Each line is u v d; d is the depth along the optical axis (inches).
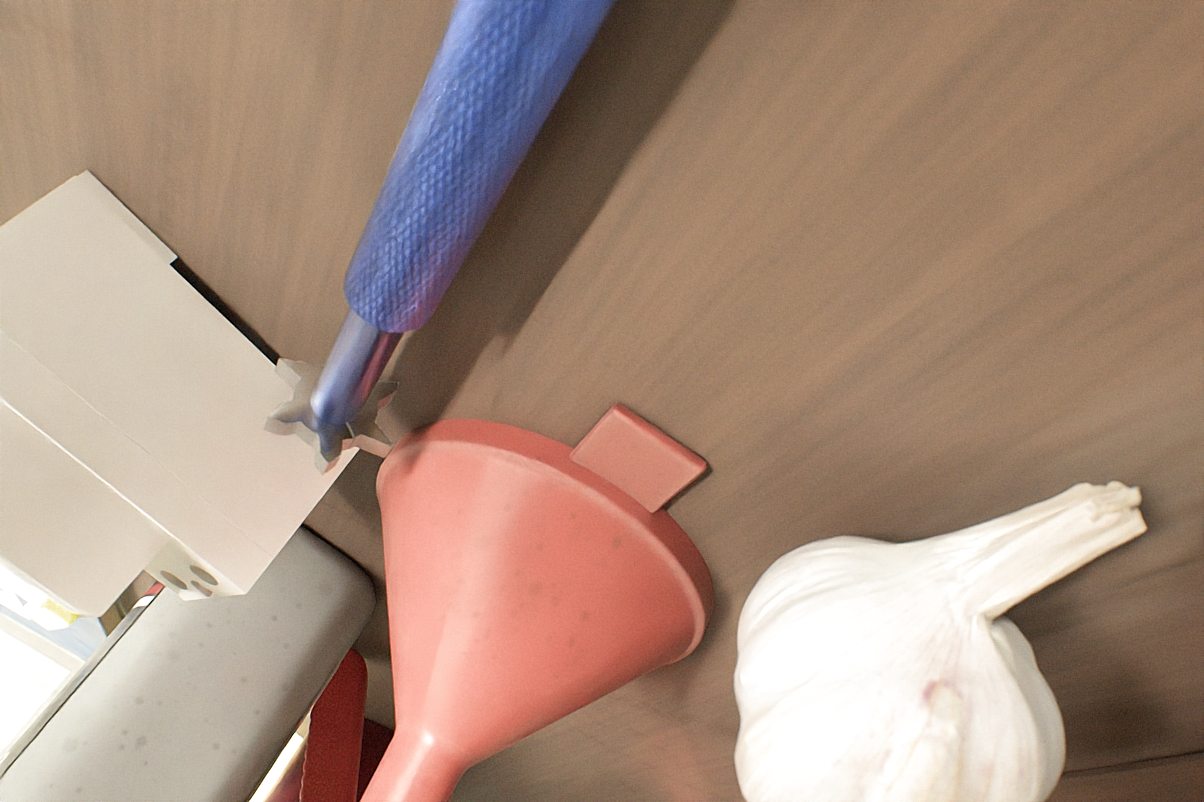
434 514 7.45
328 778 12.33
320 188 6.24
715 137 4.66
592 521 7.14
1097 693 6.75
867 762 4.77
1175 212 3.97
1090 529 4.92
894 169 4.38
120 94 6.40
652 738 11.22
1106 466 5.16
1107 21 3.55
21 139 7.34
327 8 5.09
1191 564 5.43
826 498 6.41
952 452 5.58
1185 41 3.49
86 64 6.32
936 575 5.29
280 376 7.38
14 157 7.58
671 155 4.85
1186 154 3.78
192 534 7.21
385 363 6.52
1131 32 3.54
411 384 7.59
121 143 6.82
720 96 4.48
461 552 7.24
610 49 4.54
